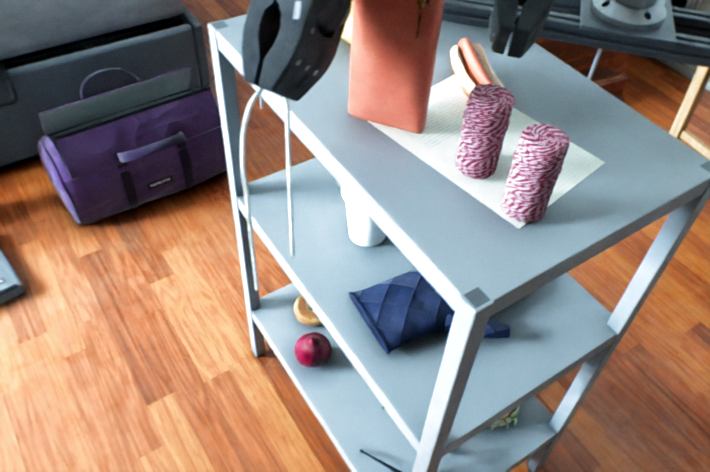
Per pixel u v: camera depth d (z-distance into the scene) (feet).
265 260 5.808
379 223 2.314
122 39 6.304
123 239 5.881
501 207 2.297
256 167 6.652
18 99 5.948
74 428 4.634
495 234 2.206
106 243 5.837
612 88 7.538
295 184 3.891
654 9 3.001
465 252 2.141
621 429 4.875
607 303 5.696
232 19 3.077
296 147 6.907
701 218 6.513
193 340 5.193
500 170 2.435
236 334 5.255
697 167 2.516
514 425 4.063
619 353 5.343
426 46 2.250
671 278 5.940
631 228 2.323
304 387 4.237
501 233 2.211
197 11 8.731
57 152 5.491
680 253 6.163
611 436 4.831
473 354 2.205
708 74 6.021
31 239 5.818
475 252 2.144
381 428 4.072
